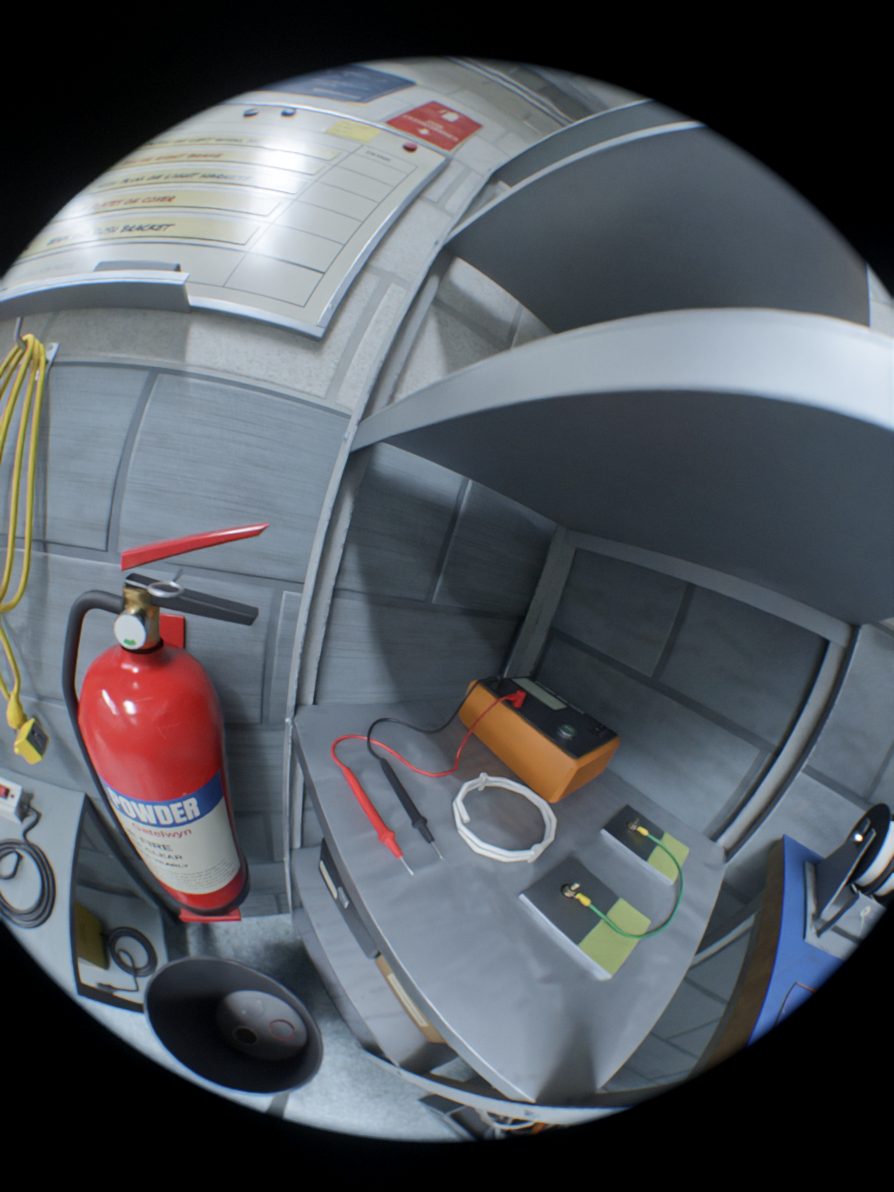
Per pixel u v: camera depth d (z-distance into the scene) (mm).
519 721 337
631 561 398
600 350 65
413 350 294
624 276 182
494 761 349
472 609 477
